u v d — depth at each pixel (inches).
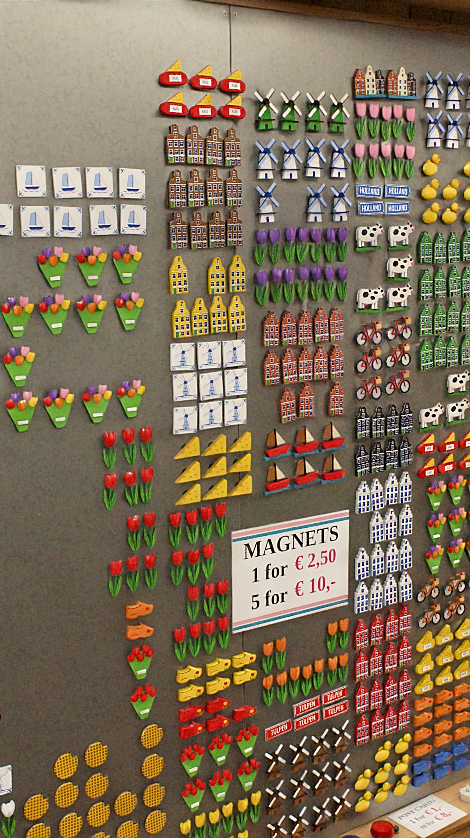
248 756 83.71
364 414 85.37
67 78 67.22
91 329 70.35
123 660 75.68
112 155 69.77
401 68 82.64
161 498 75.66
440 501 92.08
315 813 88.85
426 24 83.73
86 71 67.90
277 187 77.80
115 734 76.16
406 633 92.24
